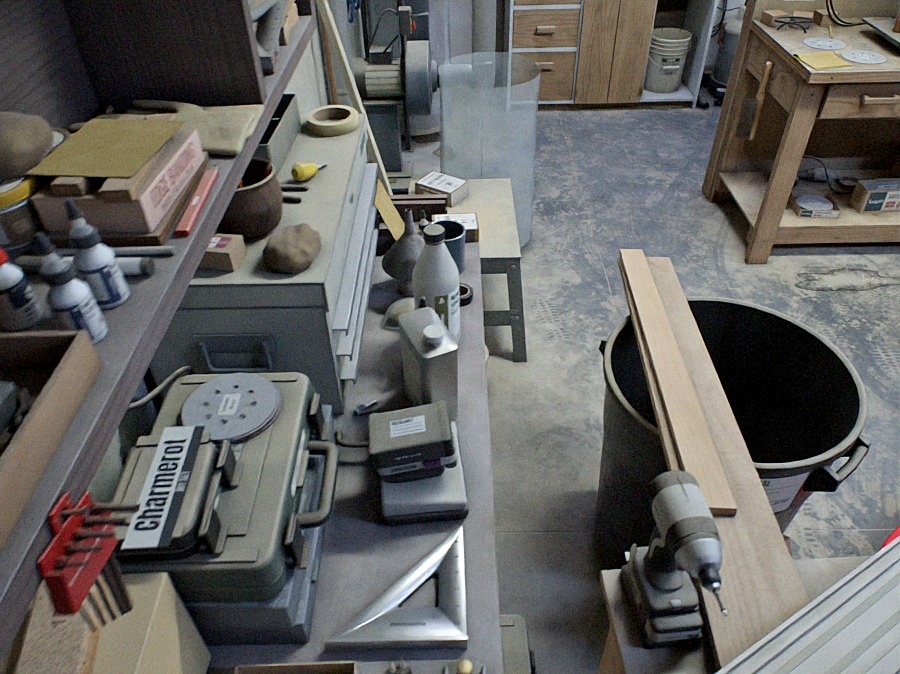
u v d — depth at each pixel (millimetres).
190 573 763
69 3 917
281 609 809
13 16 815
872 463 2191
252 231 1074
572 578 1912
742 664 835
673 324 1588
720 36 4261
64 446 511
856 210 3040
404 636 873
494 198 2639
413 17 3123
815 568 1000
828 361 1603
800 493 1446
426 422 979
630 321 1690
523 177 3716
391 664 860
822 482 1397
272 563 775
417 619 891
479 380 1244
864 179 3259
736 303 1729
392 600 913
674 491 835
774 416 1800
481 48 2902
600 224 3330
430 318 1114
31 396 547
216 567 763
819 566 1002
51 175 703
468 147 4015
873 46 2637
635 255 1893
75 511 474
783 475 1345
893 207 3013
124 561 757
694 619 890
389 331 1356
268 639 873
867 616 903
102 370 574
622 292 2910
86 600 689
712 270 3016
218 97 999
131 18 929
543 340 2686
